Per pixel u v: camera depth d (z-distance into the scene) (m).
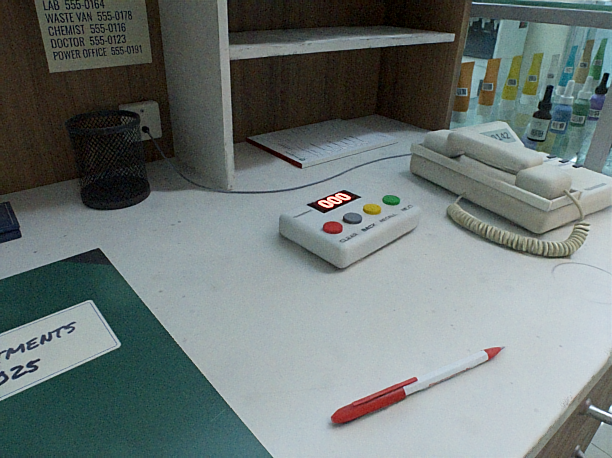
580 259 0.441
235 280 0.400
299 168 0.642
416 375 0.306
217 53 0.490
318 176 0.617
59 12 0.509
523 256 0.444
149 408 0.256
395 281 0.403
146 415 0.251
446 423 0.272
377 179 0.612
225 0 0.466
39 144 0.553
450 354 0.324
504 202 0.499
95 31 0.540
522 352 0.326
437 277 0.410
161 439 0.238
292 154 0.669
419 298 0.382
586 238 0.479
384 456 0.252
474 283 0.403
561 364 0.316
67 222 0.488
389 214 0.455
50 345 0.298
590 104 0.889
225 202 0.539
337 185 0.591
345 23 0.779
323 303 0.374
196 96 0.561
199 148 0.597
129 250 0.440
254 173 0.622
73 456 0.228
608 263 0.435
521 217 0.484
